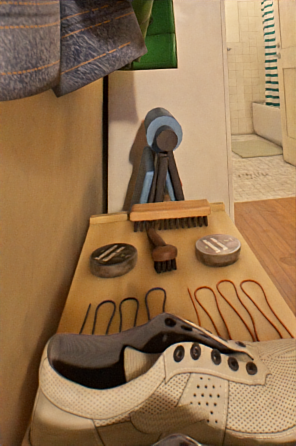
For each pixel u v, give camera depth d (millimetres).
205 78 1459
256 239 1804
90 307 473
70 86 260
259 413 271
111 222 745
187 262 577
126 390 260
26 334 412
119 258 559
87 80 259
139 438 261
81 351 303
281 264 1563
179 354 282
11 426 361
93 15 284
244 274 537
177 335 323
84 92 887
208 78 1461
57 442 251
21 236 397
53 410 255
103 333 424
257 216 2090
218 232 681
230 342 323
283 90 3345
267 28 4705
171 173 935
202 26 1490
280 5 3423
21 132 400
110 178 1339
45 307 497
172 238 663
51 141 540
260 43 5079
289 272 1499
